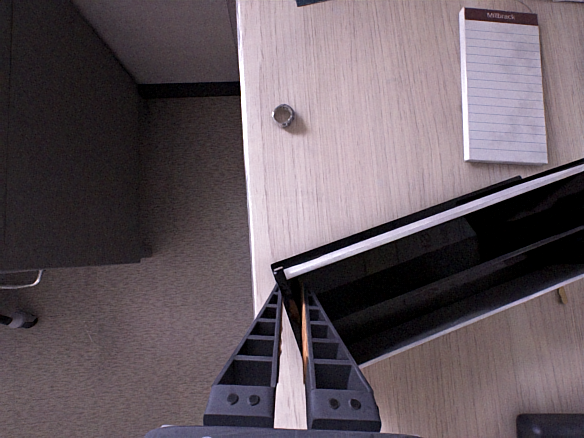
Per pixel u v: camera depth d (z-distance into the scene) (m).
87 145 0.758
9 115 0.534
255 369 0.129
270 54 0.289
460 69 0.302
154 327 1.118
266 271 0.266
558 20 0.317
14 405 1.056
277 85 0.286
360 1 0.303
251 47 0.289
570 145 0.301
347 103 0.289
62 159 0.663
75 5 0.765
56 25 0.672
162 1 0.772
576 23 0.318
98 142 0.807
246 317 1.145
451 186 0.287
